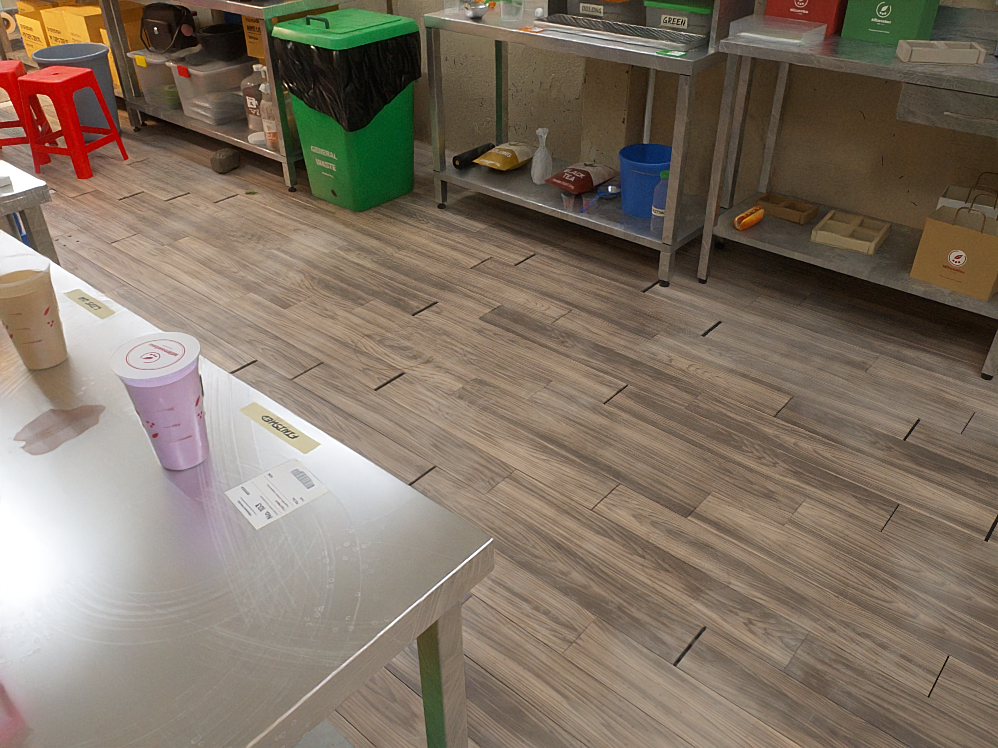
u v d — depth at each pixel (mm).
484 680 1673
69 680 692
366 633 726
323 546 813
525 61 3720
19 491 887
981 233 2380
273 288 3068
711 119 3242
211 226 3540
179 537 826
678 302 2929
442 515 846
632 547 1966
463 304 2944
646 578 1886
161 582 778
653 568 1911
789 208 2983
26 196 1775
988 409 2385
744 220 2853
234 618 742
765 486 2133
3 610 754
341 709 1624
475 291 3022
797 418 2366
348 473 902
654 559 1933
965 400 2423
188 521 845
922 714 1594
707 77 3178
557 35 2879
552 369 2594
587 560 1934
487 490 2139
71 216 3654
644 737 1565
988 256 2393
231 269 3202
